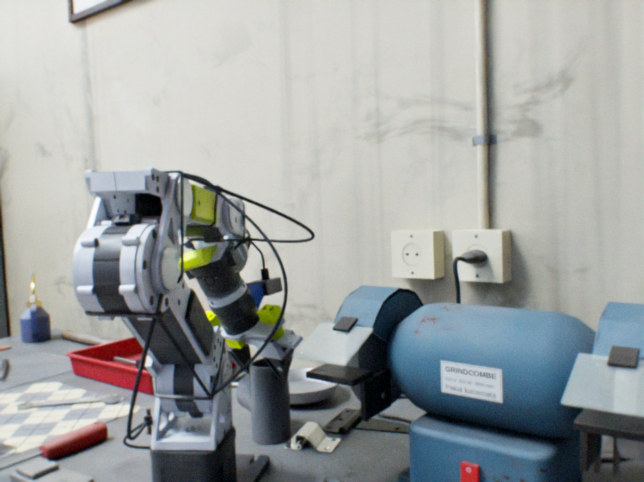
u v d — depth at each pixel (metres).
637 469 0.746
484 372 0.632
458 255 0.981
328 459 0.814
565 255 0.919
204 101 1.387
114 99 1.599
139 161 1.554
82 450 0.877
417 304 0.808
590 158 0.888
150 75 1.500
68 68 1.724
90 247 0.515
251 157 1.310
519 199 0.956
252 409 0.880
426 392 0.682
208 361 0.666
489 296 0.998
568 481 0.651
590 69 0.879
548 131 0.922
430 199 1.051
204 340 0.650
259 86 1.279
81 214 1.738
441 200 1.038
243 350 0.898
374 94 1.106
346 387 1.125
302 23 1.196
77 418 1.011
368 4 1.100
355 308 0.748
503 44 0.954
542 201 0.935
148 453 0.858
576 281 0.912
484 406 0.642
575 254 0.911
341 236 1.175
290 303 1.271
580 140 0.895
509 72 0.952
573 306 0.918
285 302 0.651
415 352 0.686
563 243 0.920
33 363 1.399
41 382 1.238
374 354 0.756
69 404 1.087
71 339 1.620
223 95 1.348
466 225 1.013
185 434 0.698
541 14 0.915
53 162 1.811
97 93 1.645
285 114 1.241
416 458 0.686
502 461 0.622
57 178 1.803
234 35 1.313
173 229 0.561
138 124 1.544
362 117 1.125
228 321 0.821
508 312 0.669
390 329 0.750
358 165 1.139
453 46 1.006
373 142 1.114
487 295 1.000
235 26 1.309
